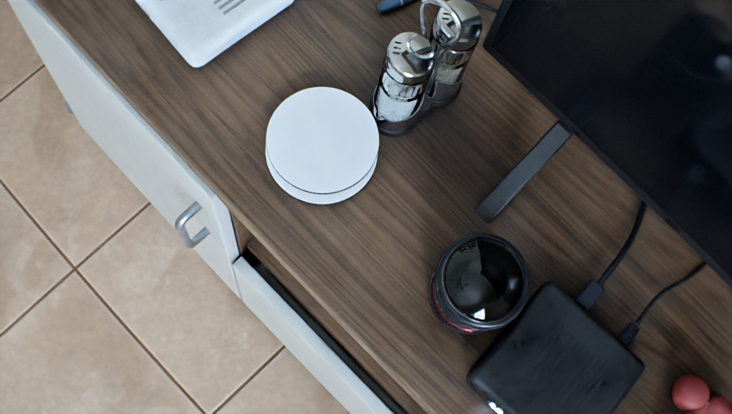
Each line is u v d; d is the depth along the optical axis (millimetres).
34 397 1211
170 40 730
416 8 782
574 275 718
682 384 670
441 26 642
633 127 623
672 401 692
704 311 719
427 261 709
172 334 1260
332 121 725
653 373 698
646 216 741
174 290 1280
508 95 763
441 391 678
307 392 1253
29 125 1337
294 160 712
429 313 696
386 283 701
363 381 967
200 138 723
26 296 1255
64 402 1213
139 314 1264
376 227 714
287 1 750
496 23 669
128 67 737
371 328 688
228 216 820
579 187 743
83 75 823
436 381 680
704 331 714
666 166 624
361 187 717
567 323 680
